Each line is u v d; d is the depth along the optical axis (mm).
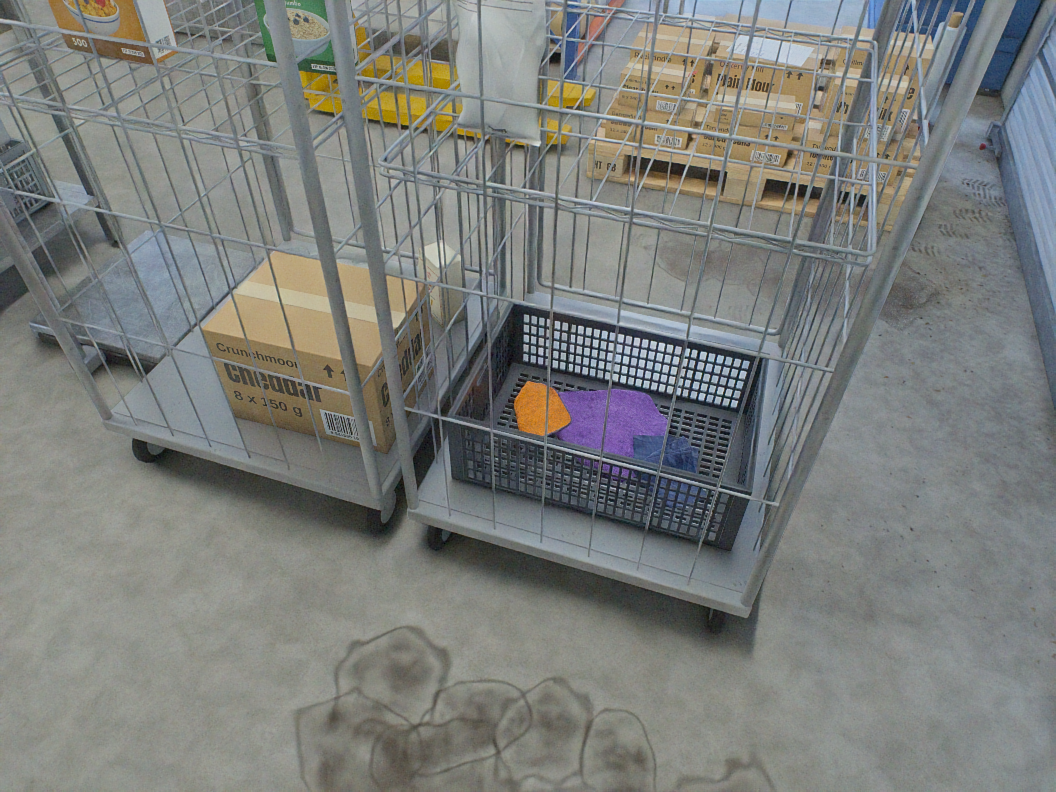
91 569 1676
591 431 1680
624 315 2055
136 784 1363
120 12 1216
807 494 1857
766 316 2353
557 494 1598
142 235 2476
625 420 1710
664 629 1595
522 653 1552
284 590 1647
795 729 1451
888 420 2041
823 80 3231
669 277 2491
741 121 2691
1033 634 1600
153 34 1244
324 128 1113
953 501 1849
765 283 2474
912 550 1746
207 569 1681
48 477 1858
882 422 2036
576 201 979
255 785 1365
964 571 1708
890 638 1589
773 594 1659
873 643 1580
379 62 3517
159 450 1881
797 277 1821
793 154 2822
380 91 1245
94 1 1219
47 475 1862
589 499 1538
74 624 1582
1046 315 2270
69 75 3563
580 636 1581
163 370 1866
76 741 1415
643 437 1684
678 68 2771
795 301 1856
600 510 1555
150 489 1836
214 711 1458
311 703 1472
